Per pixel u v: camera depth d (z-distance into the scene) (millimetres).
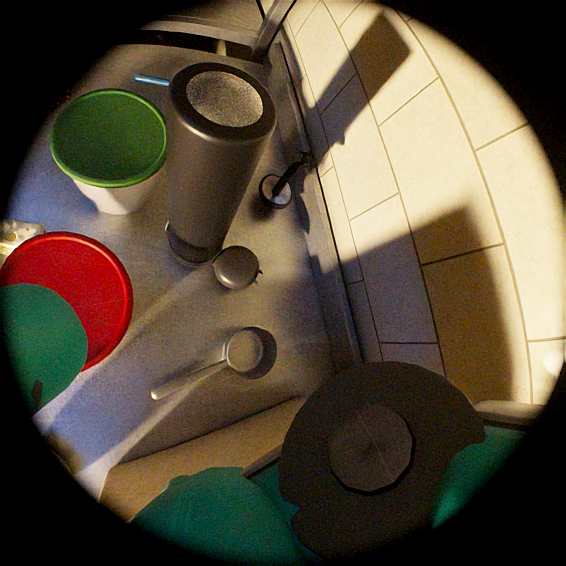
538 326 206
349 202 402
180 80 134
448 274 283
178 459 273
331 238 438
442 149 264
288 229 471
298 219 487
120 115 259
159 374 327
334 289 432
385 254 357
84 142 237
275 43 476
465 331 273
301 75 450
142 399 311
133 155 260
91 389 285
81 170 232
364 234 385
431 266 300
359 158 370
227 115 141
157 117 280
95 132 244
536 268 204
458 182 256
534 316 209
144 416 308
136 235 346
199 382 350
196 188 179
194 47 846
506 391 236
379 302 378
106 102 253
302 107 465
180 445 312
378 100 323
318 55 402
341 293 425
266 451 257
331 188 433
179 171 170
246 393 378
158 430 312
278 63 473
